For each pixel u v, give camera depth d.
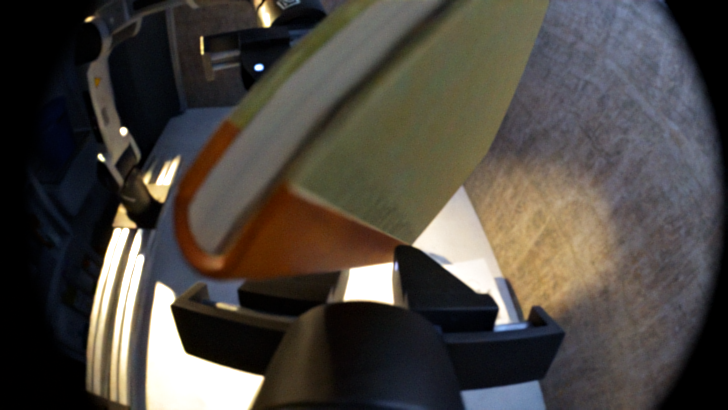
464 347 0.076
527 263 0.535
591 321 0.353
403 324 0.064
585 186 0.392
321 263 0.071
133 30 0.219
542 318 0.085
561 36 0.393
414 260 0.144
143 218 0.440
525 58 0.108
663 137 0.232
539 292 0.491
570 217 0.426
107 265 0.356
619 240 0.319
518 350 0.077
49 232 0.523
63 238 0.629
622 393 0.244
